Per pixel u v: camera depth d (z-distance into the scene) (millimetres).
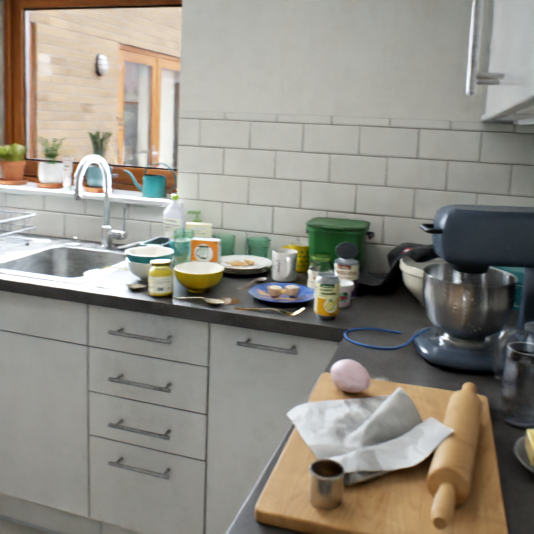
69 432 1861
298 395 1616
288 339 1607
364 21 2029
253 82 2169
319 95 2102
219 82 2208
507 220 1273
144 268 1822
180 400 1728
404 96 2015
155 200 2298
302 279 1972
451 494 753
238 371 1662
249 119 2180
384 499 799
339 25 2055
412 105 2011
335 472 809
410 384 1204
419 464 886
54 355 1846
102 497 1849
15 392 1909
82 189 2523
